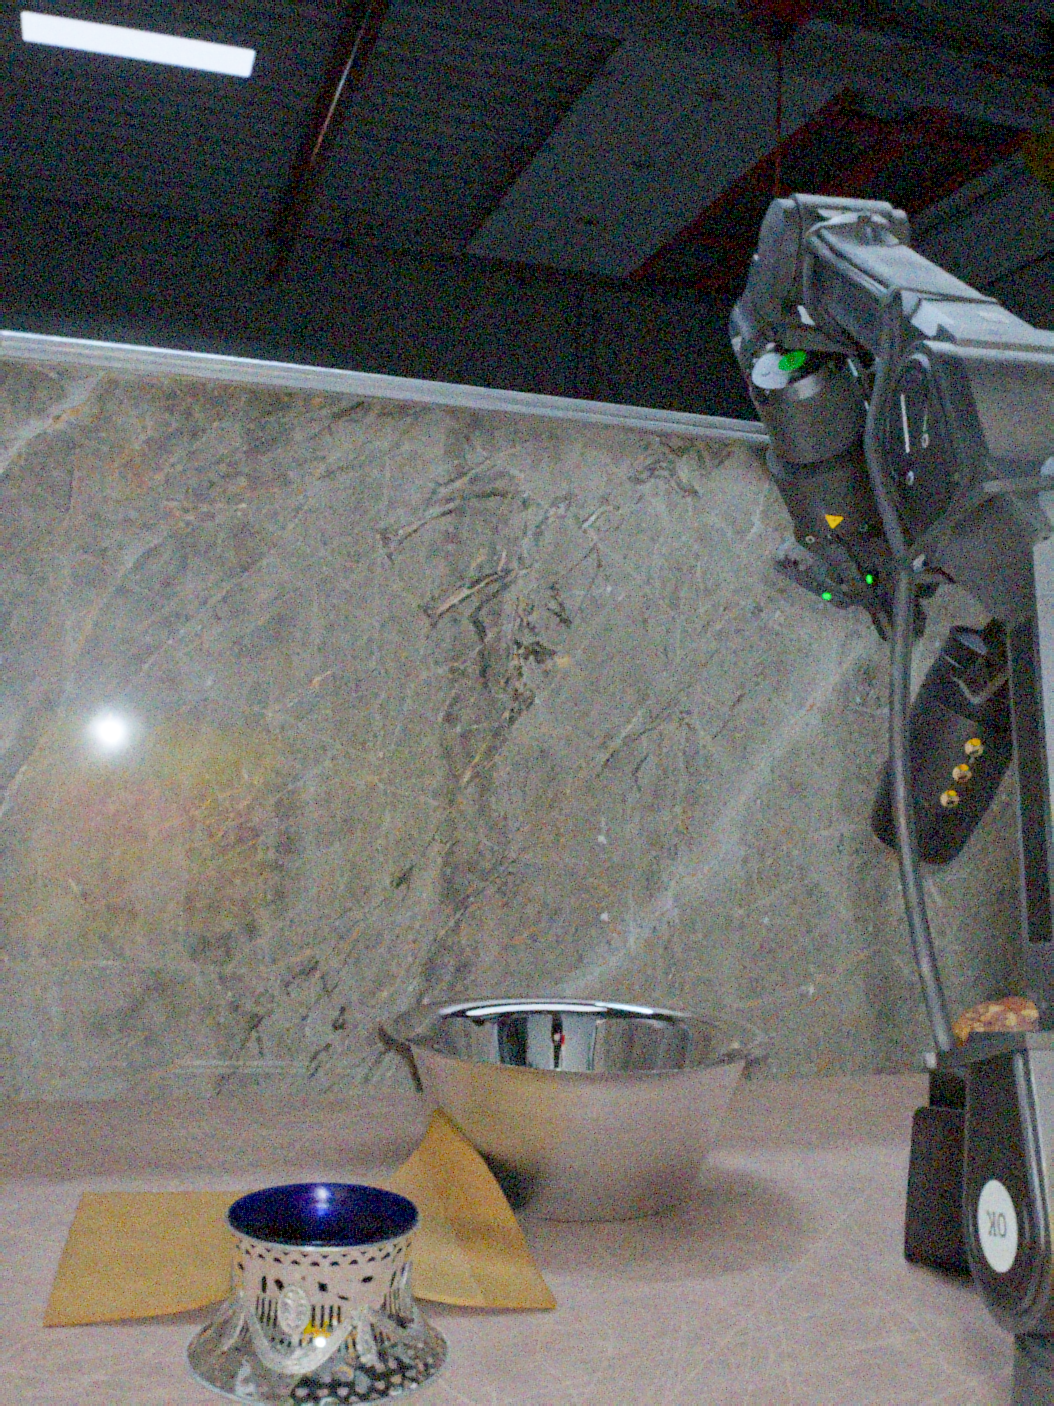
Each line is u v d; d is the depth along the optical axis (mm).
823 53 5791
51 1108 1138
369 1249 654
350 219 9620
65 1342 685
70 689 1179
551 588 1312
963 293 593
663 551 1348
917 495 502
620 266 9742
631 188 8407
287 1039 1224
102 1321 714
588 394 10648
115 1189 935
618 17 5506
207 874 1208
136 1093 1184
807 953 1380
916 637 915
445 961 1269
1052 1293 380
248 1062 1213
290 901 1229
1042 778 434
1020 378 494
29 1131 1066
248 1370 642
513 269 9825
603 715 1323
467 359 10362
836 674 1400
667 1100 887
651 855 1334
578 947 1308
